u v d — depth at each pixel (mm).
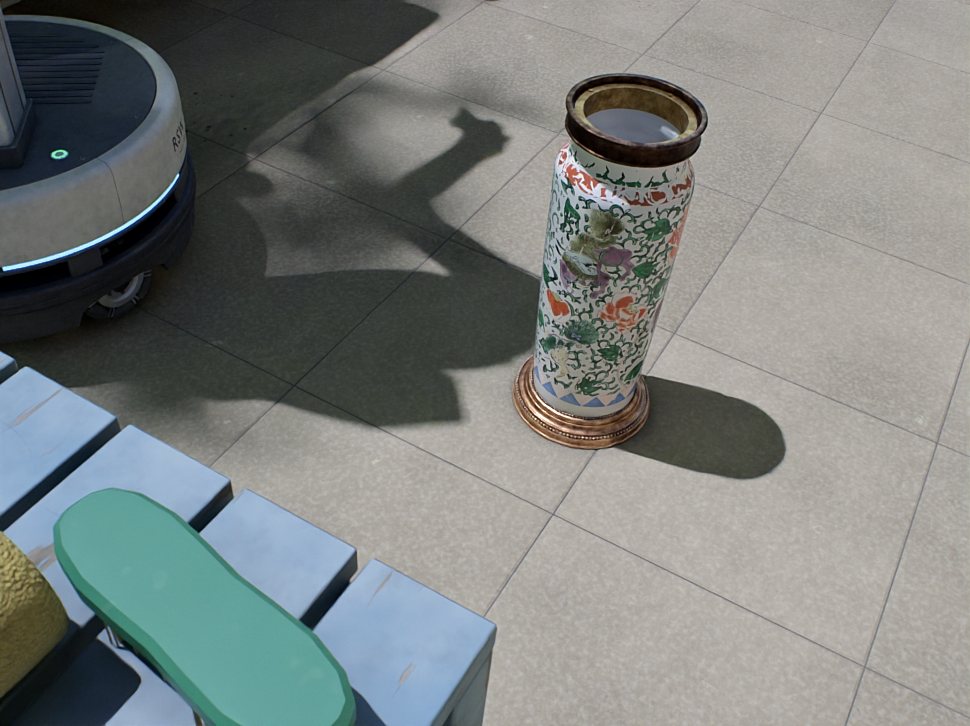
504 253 1597
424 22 2160
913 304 1588
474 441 1306
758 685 1083
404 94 1932
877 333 1528
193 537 452
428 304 1494
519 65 2053
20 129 1235
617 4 2305
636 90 1113
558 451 1305
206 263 1521
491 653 499
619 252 1101
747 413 1383
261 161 1732
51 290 1277
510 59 2069
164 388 1329
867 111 2034
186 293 1469
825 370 1459
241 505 524
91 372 1340
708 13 2311
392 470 1260
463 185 1726
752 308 1548
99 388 1320
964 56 2263
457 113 1896
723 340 1489
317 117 1847
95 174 1235
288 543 509
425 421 1324
